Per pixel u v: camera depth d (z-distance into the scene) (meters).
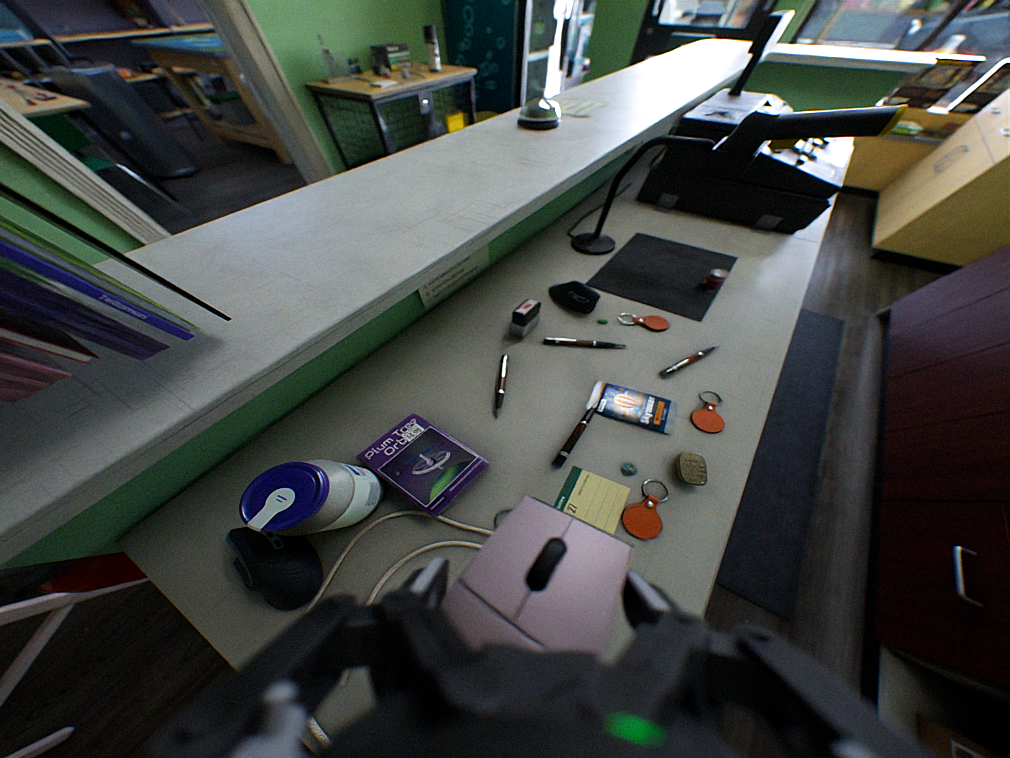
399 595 0.103
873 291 1.875
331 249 0.352
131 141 2.546
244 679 0.067
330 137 1.833
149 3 3.190
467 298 0.591
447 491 0.343
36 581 0.361
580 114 0.664
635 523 0.349
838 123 0.369
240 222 0.389
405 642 0.078
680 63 1.014
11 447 0.208
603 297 0.592
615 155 0.578
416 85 1.596
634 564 0.329
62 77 2.147
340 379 0.476
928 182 1.944
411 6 1.756
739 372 0.483
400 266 0.332
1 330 0.151
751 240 0.715
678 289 0.604
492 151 0.536
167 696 0.838
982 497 0.836
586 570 0.122
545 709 0.063
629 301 0.585
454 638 0.077
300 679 0.074
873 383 1.463
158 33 3.484
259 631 0.296
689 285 0.611
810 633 0.916
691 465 0.375
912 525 0.929
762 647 0.084
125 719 0.812
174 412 0.224
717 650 0.088
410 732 0.057
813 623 0.930
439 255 0.345
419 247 0.354
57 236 1.270
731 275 0.634
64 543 0.312
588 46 2.915
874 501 1.134
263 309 0.291
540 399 0.454
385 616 0.094
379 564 0.329
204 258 0.341
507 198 0.429
